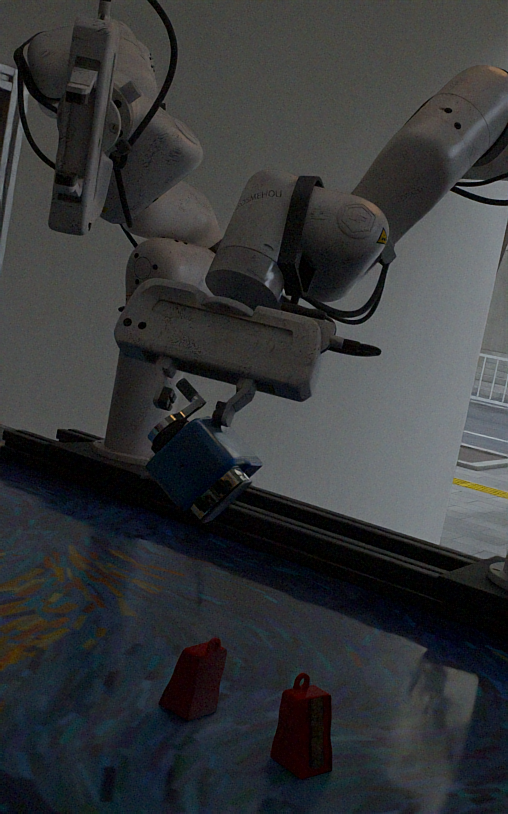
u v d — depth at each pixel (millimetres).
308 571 1133
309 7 3091
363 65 3427
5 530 1071
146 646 813
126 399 1345
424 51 3766
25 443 1416
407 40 3641
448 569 1173
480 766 700
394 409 4232
